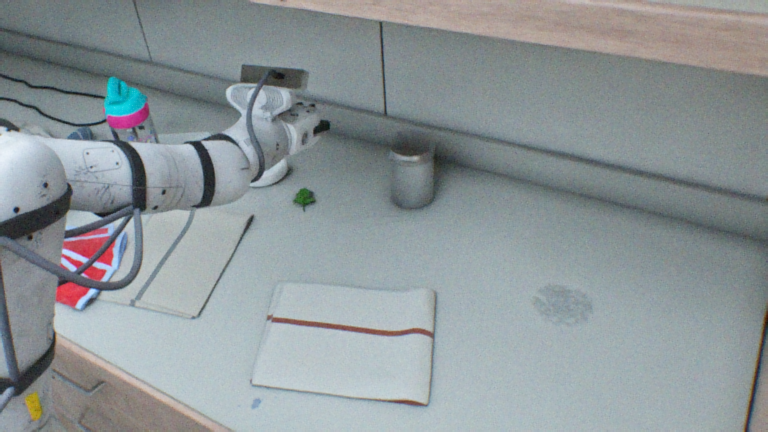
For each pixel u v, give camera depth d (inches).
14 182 17.54
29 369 20.12
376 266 40.31
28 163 17.80
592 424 30.97
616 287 36.41
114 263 43.21
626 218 39.97
